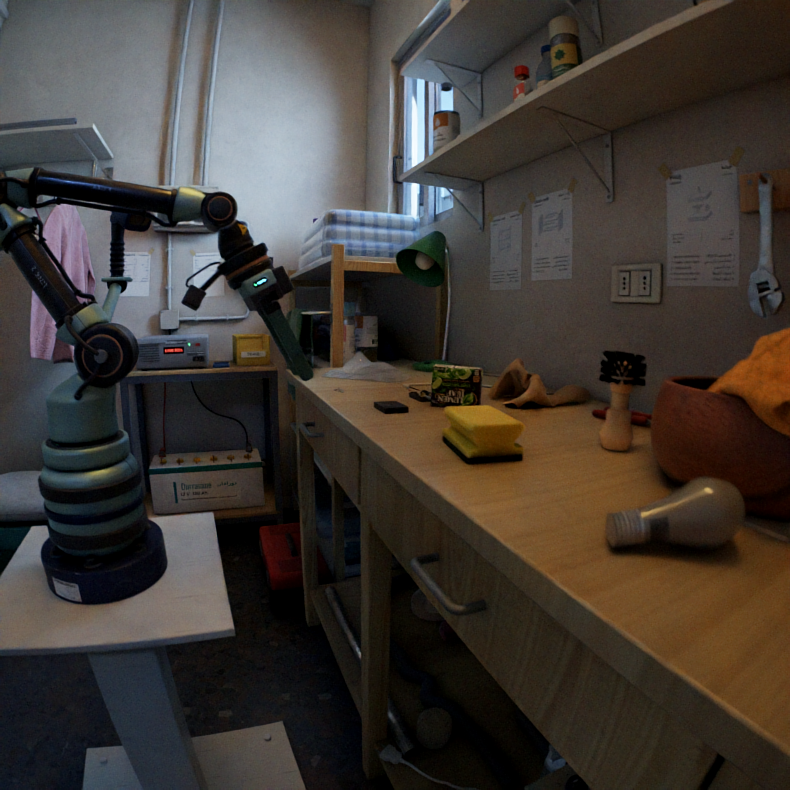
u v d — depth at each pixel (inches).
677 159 25.66
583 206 35.10
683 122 24.51
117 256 33.71
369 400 33.74
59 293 17.92
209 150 76.30
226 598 20.12
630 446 22.02
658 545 11.75
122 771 29.49
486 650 14.97
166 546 24.48
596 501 15.25
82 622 16.66
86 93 65.39
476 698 36.77
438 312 58.69
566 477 17.80
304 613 58.07
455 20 36.11
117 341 18.82
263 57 75.90
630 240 30.86
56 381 73.25
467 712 35.08
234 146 77.79
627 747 8.48
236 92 75.69
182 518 28.32
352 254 59.65
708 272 24.83
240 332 84.65
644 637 7.94
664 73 20.69
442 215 64.99
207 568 22.62
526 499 15.68
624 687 8.91
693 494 10.94
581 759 9.91
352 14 79.86
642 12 24.99
